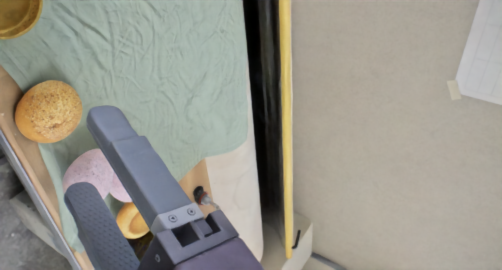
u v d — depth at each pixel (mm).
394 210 1116
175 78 652
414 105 902
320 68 997
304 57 1007
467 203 963
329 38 935
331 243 1372
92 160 503
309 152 1187
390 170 1046
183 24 620
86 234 284
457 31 764
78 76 502
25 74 446
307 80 1042
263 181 1111
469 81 801
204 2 614
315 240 1418
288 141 847
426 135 927
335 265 1386
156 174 239
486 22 725
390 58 874
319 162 1186
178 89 666
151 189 228
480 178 906
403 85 891
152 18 573
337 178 1179
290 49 722
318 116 1089
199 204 805
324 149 1144
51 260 1716
